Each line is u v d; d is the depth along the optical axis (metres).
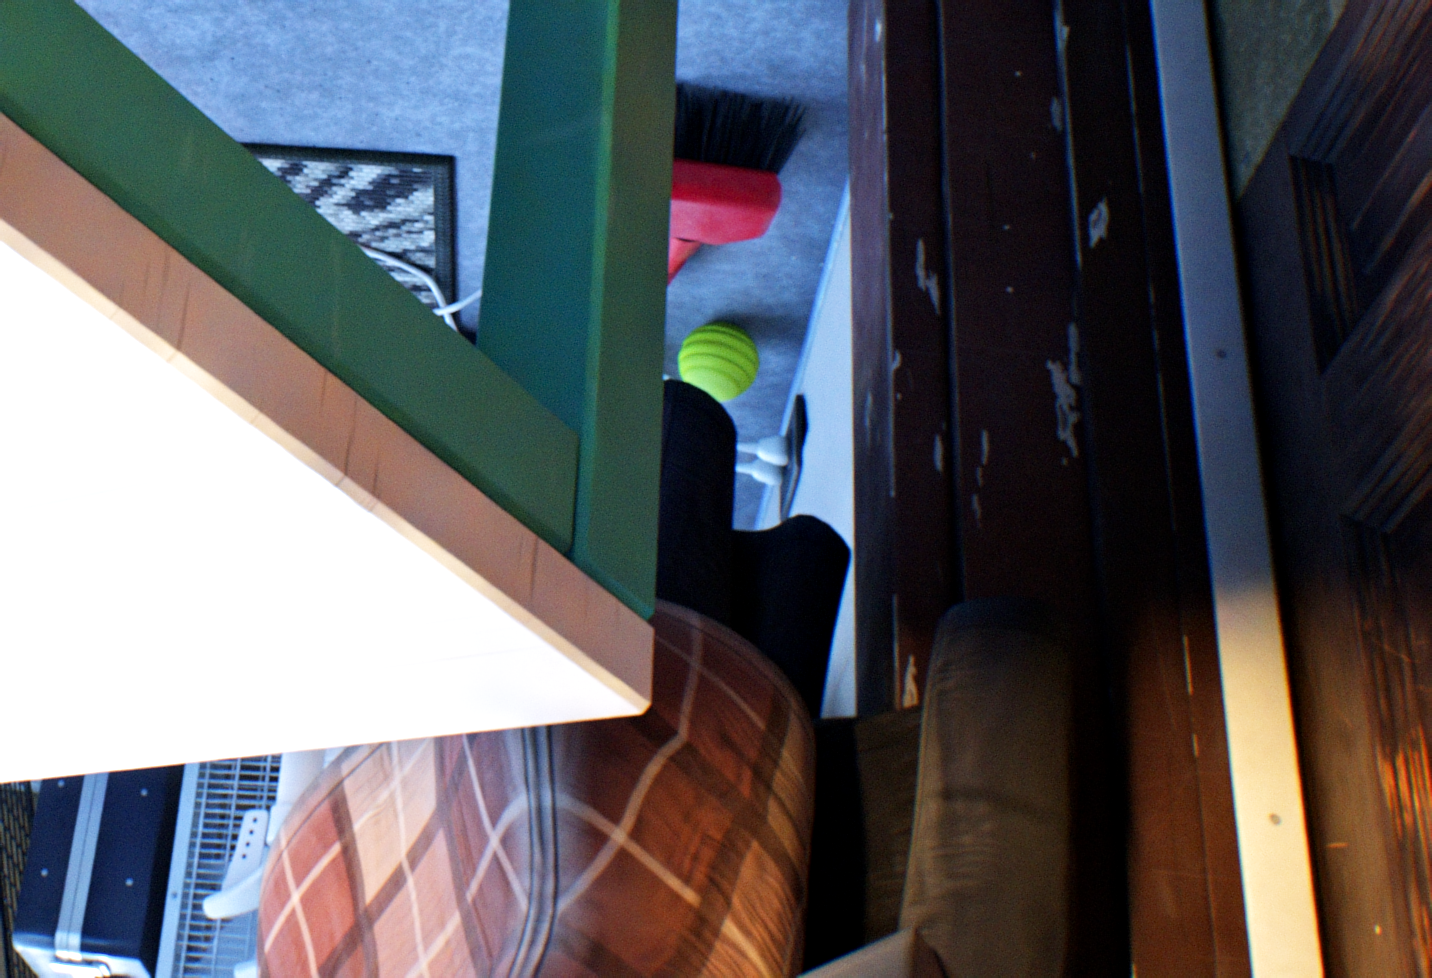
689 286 1.821
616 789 0.902
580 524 0.350
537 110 0.404
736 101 1.584
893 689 1.077
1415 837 0.899
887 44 1.283
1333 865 0.964
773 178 1.568
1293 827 0.986
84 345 0.277
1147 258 1.155
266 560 0.325
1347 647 0.967
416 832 1.012
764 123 1.615
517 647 0.338
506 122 0.408
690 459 1.176
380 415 0.310
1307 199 1.072
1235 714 1.016
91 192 0.271
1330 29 1.041
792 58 1.546
